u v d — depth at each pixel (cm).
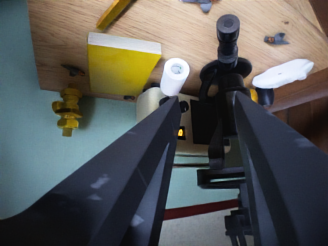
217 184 27.9
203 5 21.5
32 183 39.8
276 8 22.7
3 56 43.5
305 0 38.6
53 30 26.1
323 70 41.9
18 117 42.0
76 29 26.2
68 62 34.4
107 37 27.3
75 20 24.5
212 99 37.3
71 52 31.5
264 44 30.2
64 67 34.5
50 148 43.5
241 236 22.5
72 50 30.9
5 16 45.9
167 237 50.1
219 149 28.8
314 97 48.7
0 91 41.4
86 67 36.4
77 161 45.4
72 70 35.4
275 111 64.2
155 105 40.4
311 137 55.2
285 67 35.0
